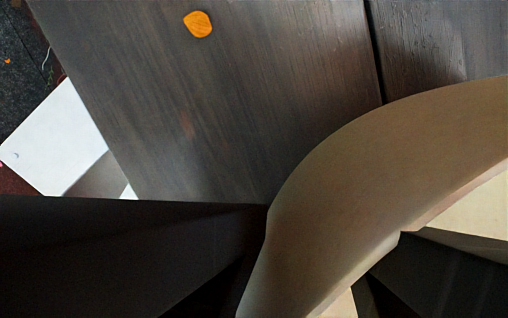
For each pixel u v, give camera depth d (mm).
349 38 144
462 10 145
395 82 156
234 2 132
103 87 139
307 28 140
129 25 130
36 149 830
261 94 150
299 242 59
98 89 139
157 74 140
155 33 133
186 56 139
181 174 162
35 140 820
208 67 142
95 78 137
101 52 133
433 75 157
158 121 149
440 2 142
